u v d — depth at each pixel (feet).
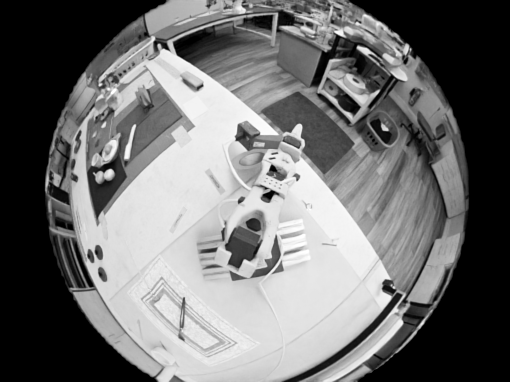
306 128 5.239
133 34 2.974
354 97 4.108
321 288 1.400
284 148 1.049
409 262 4.187
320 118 5.371
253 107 5.399
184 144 1.713
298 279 1.425
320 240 1.514
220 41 6.845
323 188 1.636
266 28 7.594
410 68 3.057
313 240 1.513
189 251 1.460
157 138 1.725
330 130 5.270
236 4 2.897
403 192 4.864
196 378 0.926
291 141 1.043
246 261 0.619
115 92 1.584
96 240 1.397
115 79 1.424
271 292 1.392
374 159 5.111
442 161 3.924
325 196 1.618
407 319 2.833
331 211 1.585
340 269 1.445
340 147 5.122
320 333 1.256
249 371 1.079
